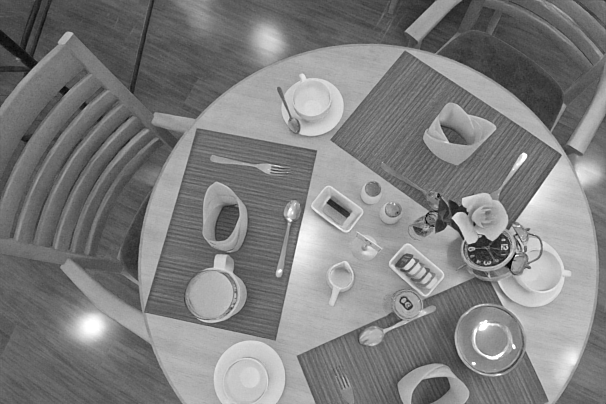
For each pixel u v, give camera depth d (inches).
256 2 76.66
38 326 65.66
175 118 43.98
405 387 32.48
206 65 74.32
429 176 39.15
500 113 40.20
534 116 40.05
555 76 71.23
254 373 35.56
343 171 39.64
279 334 36.69
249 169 40.03
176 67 74.47
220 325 37.02
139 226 49.25
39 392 63.40
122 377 63.54
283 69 42.19
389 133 40.23
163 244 38.79
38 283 67.16
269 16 75.92
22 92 32.72
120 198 69.67
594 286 36.43
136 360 64.01
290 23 75.44
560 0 44.37
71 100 36.56
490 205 26.11
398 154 39.74
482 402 34.80
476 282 36.92
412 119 40.43
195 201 39.55
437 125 36.29
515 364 32.42
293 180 39.61
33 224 37.40
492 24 67.72
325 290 37.32
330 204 37.15
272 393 35.08
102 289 40.55
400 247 37.88
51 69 33.63
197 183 39.93
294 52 74.17
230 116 41.32
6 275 67.65
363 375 35.66
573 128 69.10
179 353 36.70
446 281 37.08
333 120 40.05
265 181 39.70
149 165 70.72
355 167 39.68
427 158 39.53
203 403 35.73
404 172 39.33
